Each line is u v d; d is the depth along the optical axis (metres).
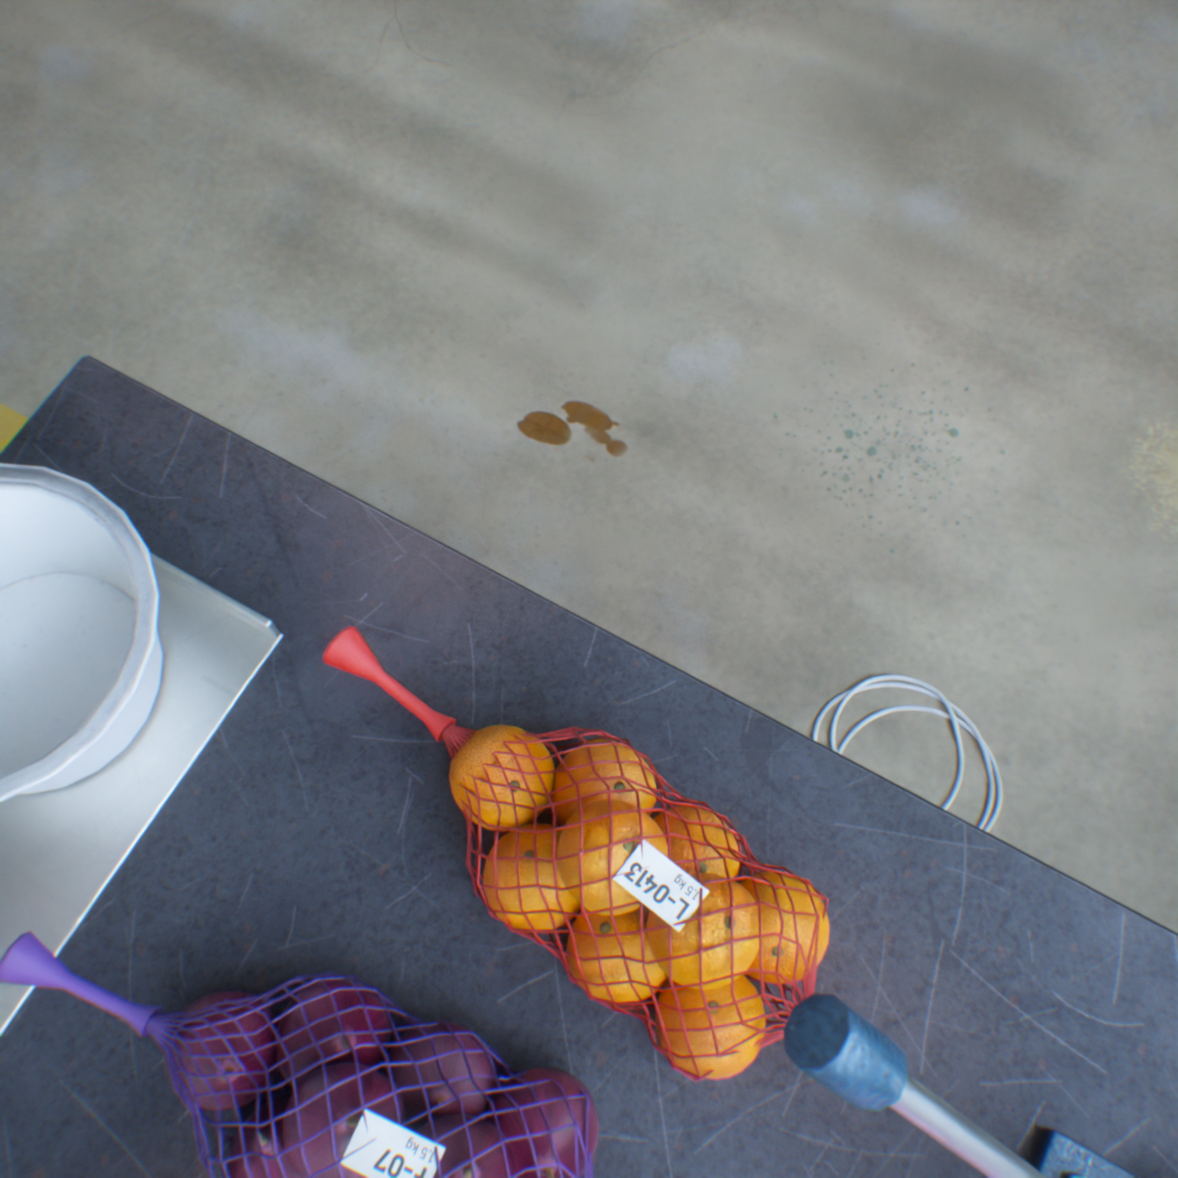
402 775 0.873
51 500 0.834
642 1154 0.781
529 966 0.824
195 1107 0.752
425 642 0.912
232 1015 0.753
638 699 0.896
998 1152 0.481
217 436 0.977
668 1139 0.784
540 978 0.821
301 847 0.853
